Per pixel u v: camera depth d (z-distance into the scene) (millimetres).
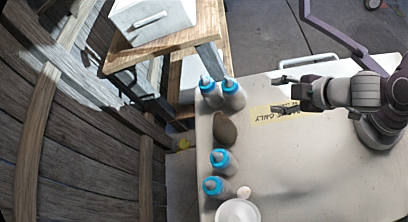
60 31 662
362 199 420
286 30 1786
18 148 429
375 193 413
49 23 602
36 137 496
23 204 369
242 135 586
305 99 273
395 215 364
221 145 589
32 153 465
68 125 699
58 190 569
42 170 520
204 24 796
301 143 532
